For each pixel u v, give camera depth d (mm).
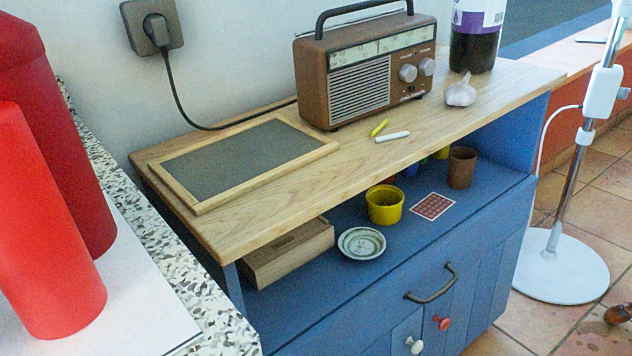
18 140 244
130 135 746
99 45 662
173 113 779
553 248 1501
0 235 252
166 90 754
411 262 845
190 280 345
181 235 688
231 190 611
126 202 446
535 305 1414
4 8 577
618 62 2045
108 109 707
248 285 819
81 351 294
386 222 929
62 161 325
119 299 331
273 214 575
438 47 1127
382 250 838
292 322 739
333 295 783
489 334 1336
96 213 362
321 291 793
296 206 586
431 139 716
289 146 717
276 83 891
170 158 708
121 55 687
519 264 1533
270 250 825
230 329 302
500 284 1198
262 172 654
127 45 687
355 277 816
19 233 256
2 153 237
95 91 684
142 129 755
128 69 702
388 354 926
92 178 359
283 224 563
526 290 1447
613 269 1520
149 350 290
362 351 846
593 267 1503
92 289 309
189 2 720
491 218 980
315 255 868
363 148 707
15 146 243
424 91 845
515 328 1347
